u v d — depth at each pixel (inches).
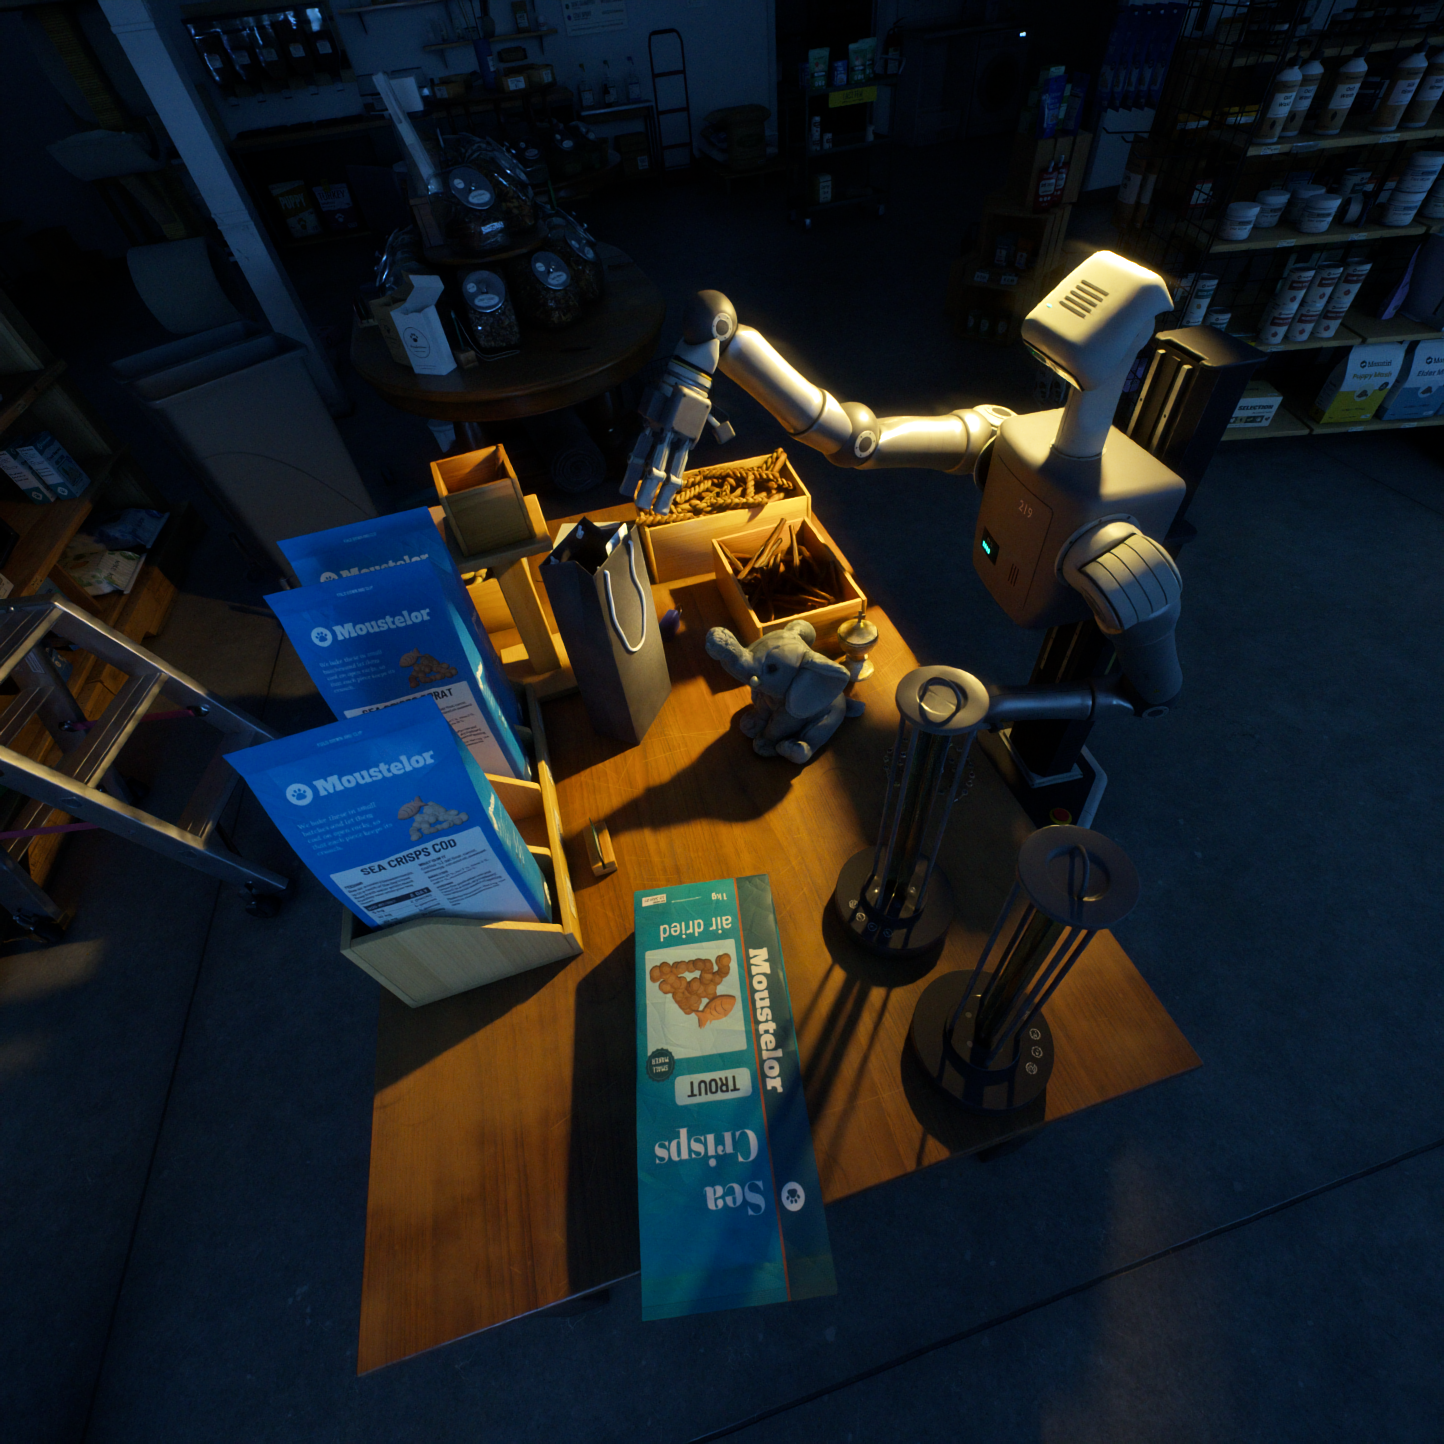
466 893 31.31
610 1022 34.46
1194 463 40.11
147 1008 66.51
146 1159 57.65
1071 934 19.77
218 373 89.67
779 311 179.10
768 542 53.24
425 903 30.89
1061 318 34.94
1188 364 37.10
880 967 35.16
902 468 121.54
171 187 141.93
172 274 133.81
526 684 47.74
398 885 29.29
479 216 87.28
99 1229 54.56
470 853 29.55
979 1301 47.31
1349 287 89.11
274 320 141.51
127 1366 48.83
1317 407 102.77
